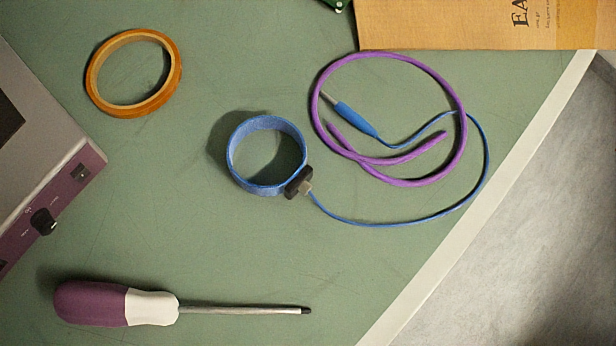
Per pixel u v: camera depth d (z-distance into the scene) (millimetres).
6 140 345
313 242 394
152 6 466
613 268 1301
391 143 424
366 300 380
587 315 1253
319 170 414
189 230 393
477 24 457
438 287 1276
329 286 383
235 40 453
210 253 388
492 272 1293
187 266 384
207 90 435
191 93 434
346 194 408
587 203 1368
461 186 414
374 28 456
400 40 454
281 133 424
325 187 409
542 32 454
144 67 442
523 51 464
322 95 431
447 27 458
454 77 449
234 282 381
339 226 399
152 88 434
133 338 362
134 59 444
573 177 1394
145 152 414
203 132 422
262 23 461
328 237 396
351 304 379
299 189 394
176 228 393
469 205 408
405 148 423
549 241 1325
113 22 458
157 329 366
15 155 343
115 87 434
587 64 467
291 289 381
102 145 415
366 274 387
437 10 460
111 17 461
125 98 430
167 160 412
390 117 432
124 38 441
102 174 406
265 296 379
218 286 380
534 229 1336
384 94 440
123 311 342
